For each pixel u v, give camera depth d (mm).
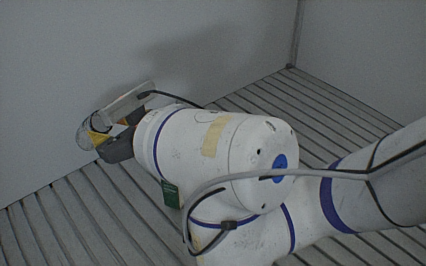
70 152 700
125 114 424
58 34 542
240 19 868
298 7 1013
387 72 877
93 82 656
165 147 354
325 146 824
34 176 654
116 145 444
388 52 845
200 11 757
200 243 360
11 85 520
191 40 788
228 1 801
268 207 305
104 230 609
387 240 587
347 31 929
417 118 849
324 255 584
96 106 692
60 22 532
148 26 680
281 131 304
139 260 561
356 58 947
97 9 573
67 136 673
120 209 653
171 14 704
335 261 563
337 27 951
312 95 1018
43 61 548
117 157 449
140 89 441
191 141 328
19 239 578
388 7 779
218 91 965
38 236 579
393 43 819
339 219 329
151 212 652
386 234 599
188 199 324
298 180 423
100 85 672
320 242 596
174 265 557
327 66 1052
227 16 828
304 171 268
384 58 865
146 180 721
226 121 319
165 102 838
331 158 788
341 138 851
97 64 640
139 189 715
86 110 678
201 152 314
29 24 489
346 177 266
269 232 365
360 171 269
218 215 334
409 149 202
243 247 348
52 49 549
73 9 537
